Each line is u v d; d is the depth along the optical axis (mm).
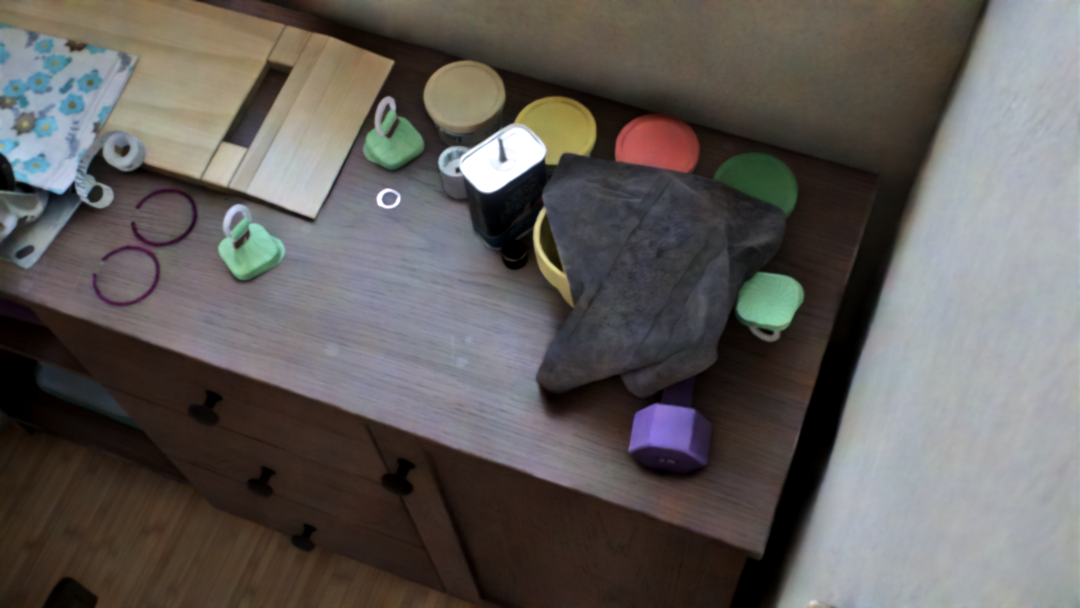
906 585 400
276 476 1539
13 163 1249
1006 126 541
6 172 1190
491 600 1738
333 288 1203
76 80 1303
